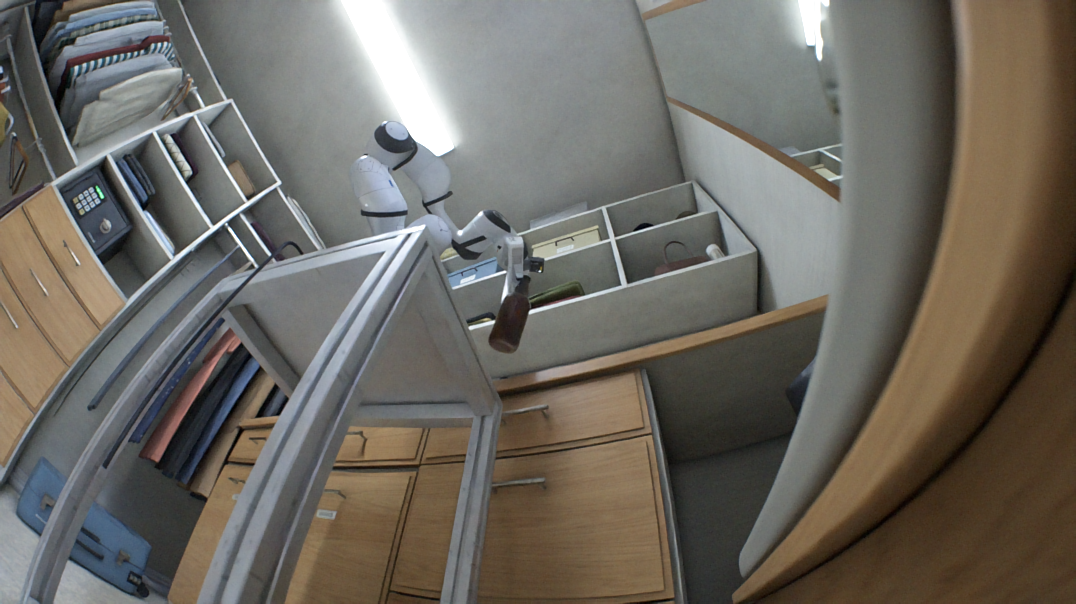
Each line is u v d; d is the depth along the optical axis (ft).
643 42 5.066
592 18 4.896
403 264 1.285
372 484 2.346
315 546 2.011
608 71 5.453
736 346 2.211
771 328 2.096
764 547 0.640
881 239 0.180
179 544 3.124
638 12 4.746
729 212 4.481
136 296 3.000
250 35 4.826
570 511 1.737
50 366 1.613
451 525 1.897
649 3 4.054
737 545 2.409
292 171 6.809
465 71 5.586
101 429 0.832
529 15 4.934
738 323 2.180
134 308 3.652
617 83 5.570
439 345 1.736
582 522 1.663
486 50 5.344
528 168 6.688
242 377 4.401
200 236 4.471
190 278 4.832
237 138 5.312
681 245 5.066
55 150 1.901
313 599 1.649
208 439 3.429
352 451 2.698
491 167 6.713
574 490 1.829
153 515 2.938
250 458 3.127
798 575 0.453
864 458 0.186
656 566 1.341
